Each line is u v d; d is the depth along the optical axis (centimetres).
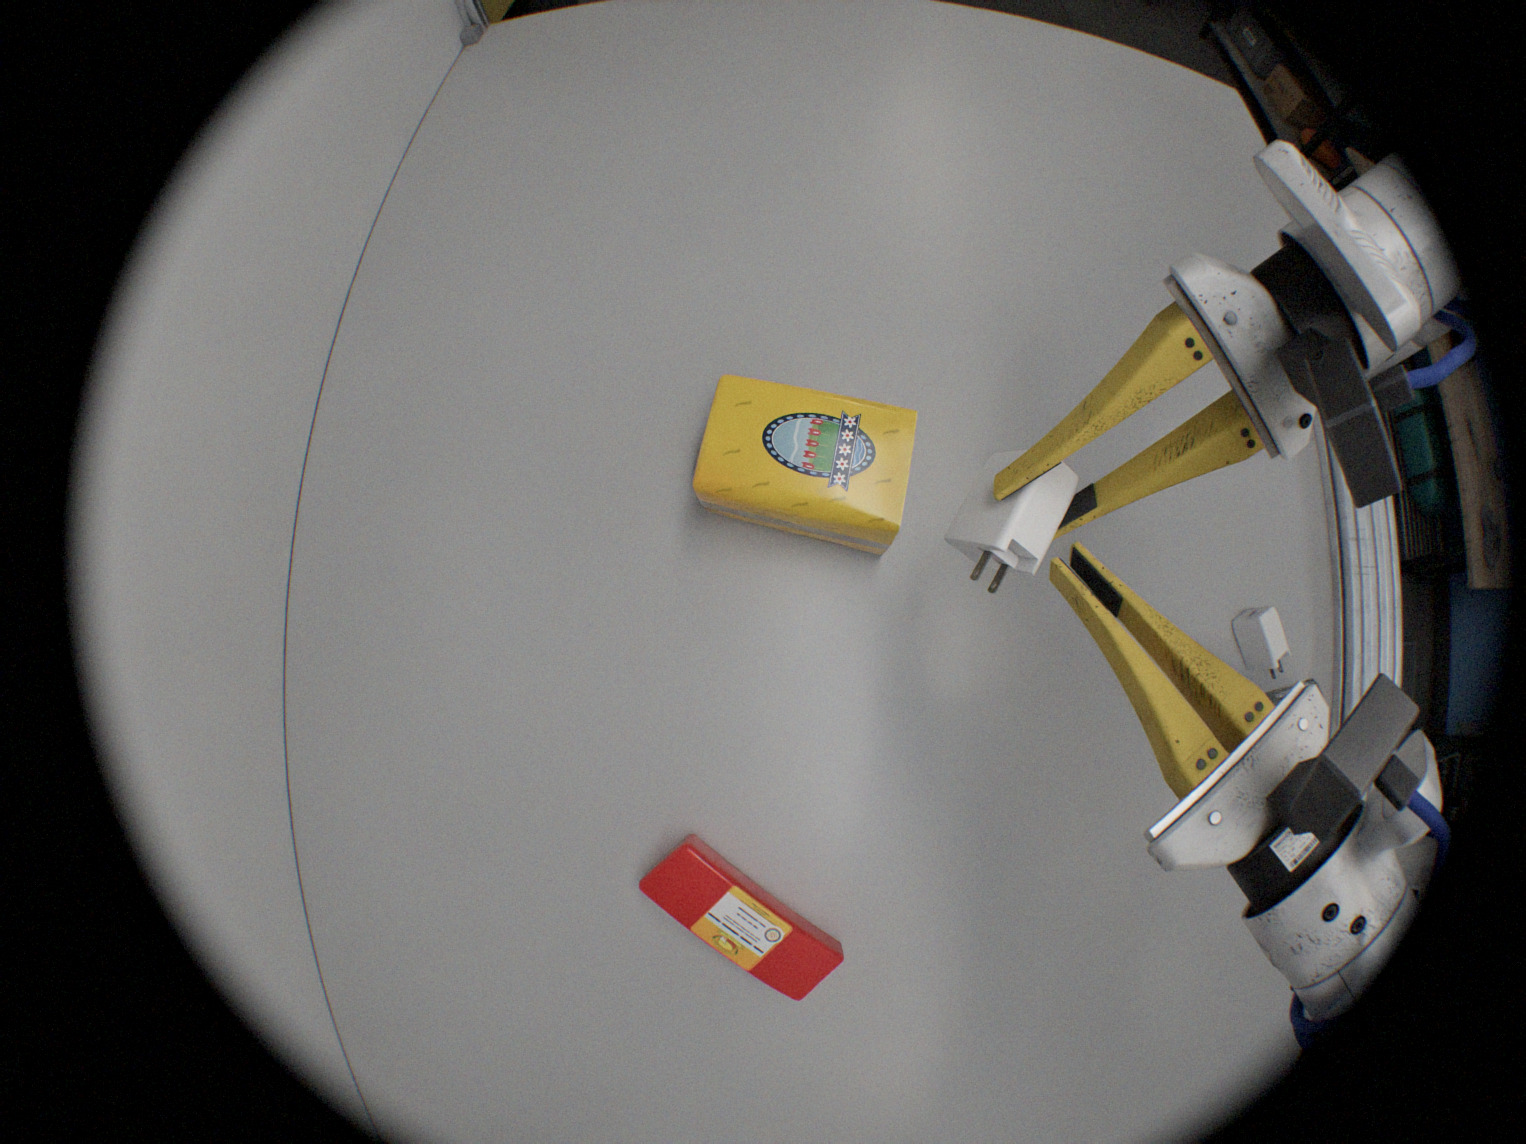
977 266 62.7
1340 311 17.9
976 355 61.0
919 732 55.3
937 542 58.0
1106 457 59.5
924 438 59.5
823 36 69.3
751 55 68.4
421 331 61.5
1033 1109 47.7
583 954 51.4
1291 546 58.2
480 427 59.6
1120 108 68.4
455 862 52.6
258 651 50.9
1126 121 67.9
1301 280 18.8
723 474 48.7
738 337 61.0
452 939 51.1
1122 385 25.5
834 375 60.4
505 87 68.2
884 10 70.8
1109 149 66.6
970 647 56.5
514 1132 46.4
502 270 62.6
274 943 42.8
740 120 66.0
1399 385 13.8
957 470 59.1
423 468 58.9
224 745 43.3
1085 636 56.7
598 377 60.4
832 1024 50.4
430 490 58.5
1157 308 62.5
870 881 53.1
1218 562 57.9
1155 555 57.9
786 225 63.3
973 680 56.0
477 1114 46.6
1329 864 16.0
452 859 52.7
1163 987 50.2
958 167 65.1
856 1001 50.9
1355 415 14.3
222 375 42.8
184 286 34.1
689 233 63.1
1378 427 14.0
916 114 66.5
